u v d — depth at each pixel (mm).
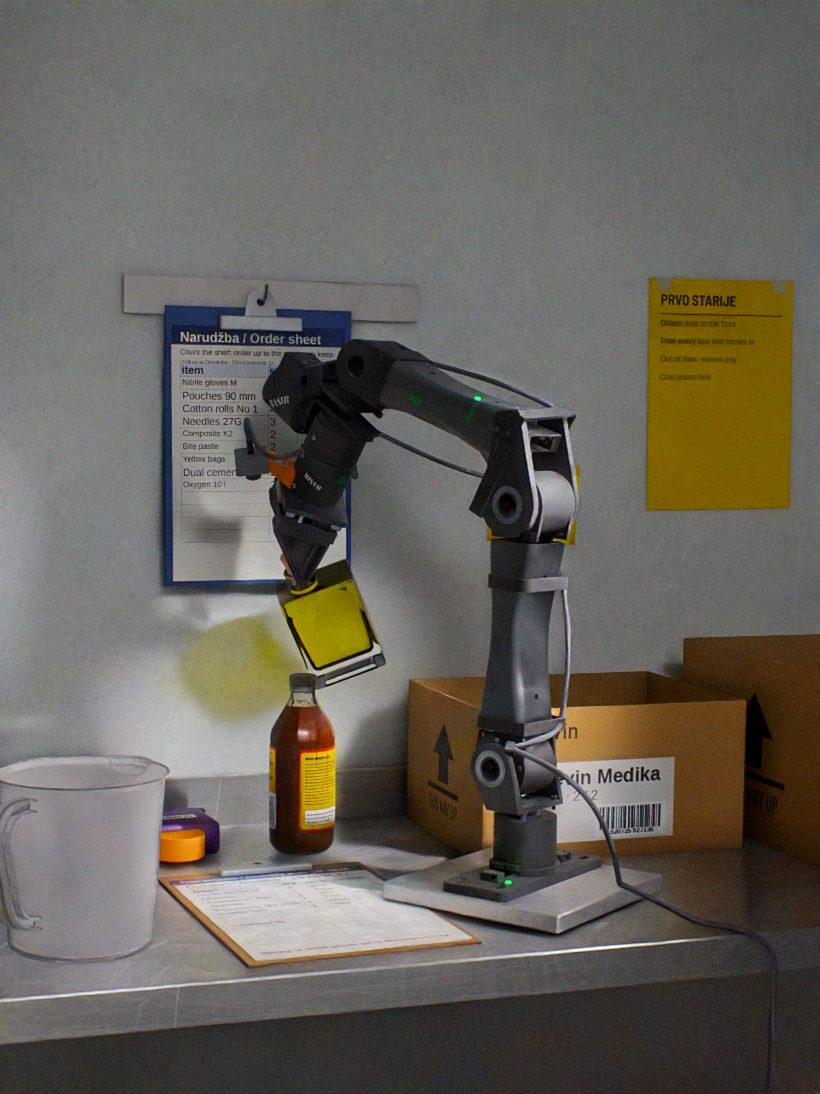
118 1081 2205
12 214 2091
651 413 2369
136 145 2132
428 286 2260
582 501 2349
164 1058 2222
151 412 2160
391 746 2288
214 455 2164
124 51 2119
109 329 2137
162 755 2194
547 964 1690
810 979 2512
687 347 2379
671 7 2340
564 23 2294
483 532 2307
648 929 1769
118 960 1642
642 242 2350
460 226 2268
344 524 2012
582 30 2302
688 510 2399
